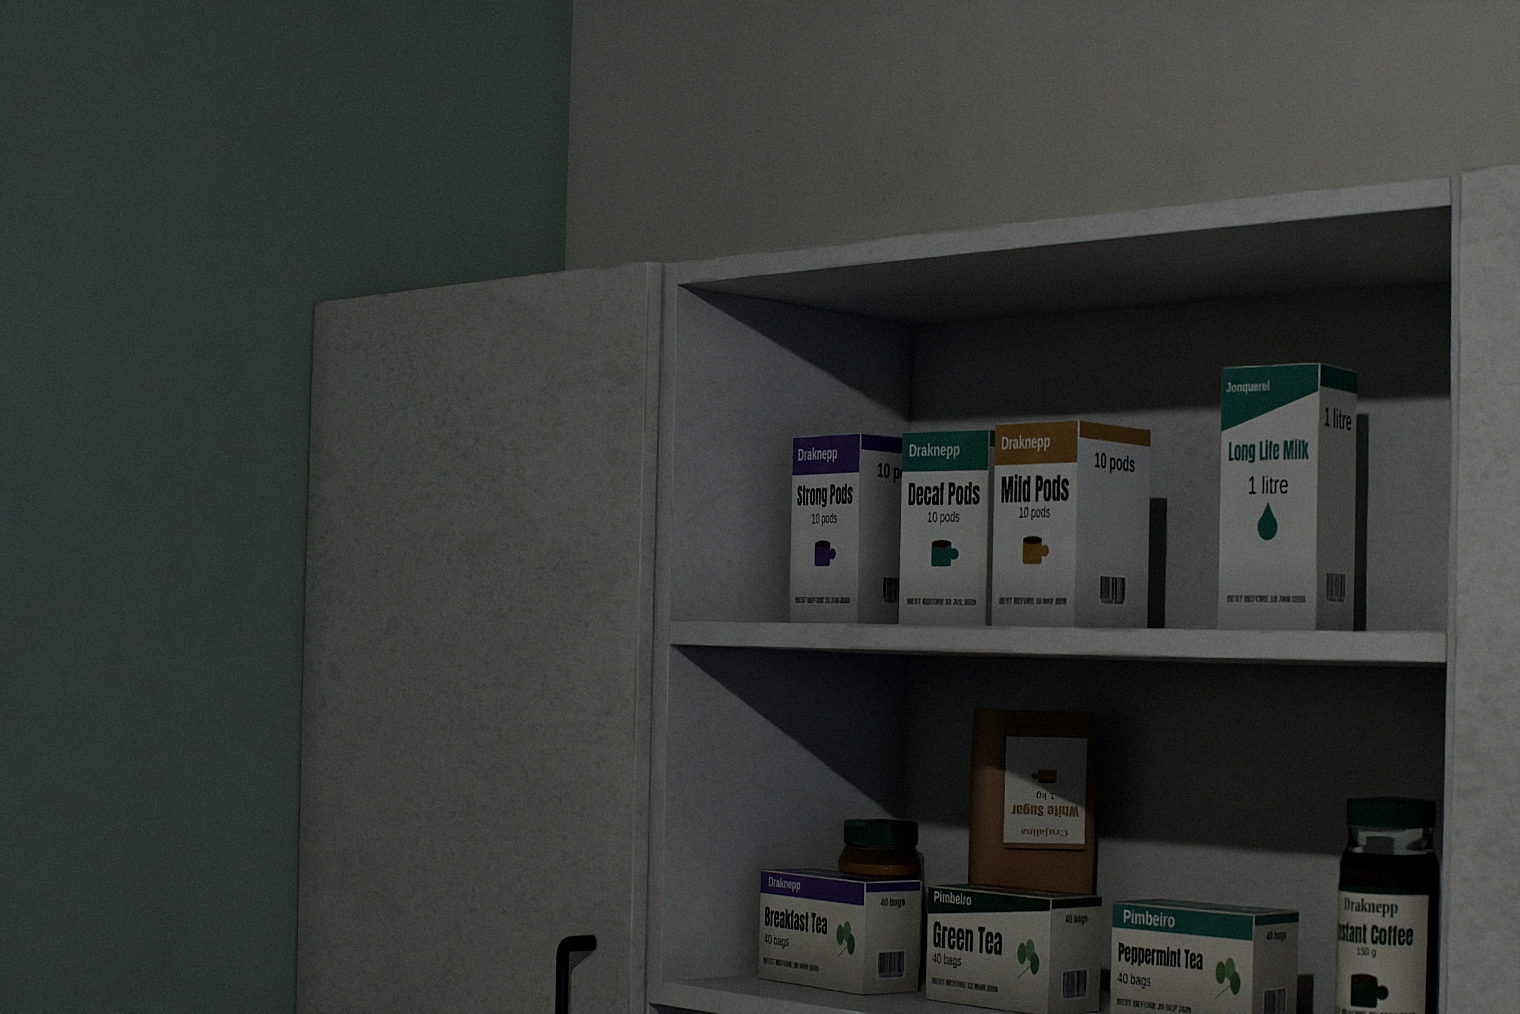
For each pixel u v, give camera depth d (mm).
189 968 2612
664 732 2361
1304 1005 2240
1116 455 2191
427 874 2554
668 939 2357
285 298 2702
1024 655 2209
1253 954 2075
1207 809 2321
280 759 2692
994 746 2338
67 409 2524
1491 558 1775
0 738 2469
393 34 2799
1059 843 2340
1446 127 2190
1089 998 2220
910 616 2316
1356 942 1965
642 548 2365
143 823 2578
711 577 2398
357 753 2640
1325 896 2231
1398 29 2226
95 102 2547
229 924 2646
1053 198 2482
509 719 2478
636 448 2372
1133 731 2381
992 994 2228
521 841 2459
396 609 2605
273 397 2691
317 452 2708
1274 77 2314
